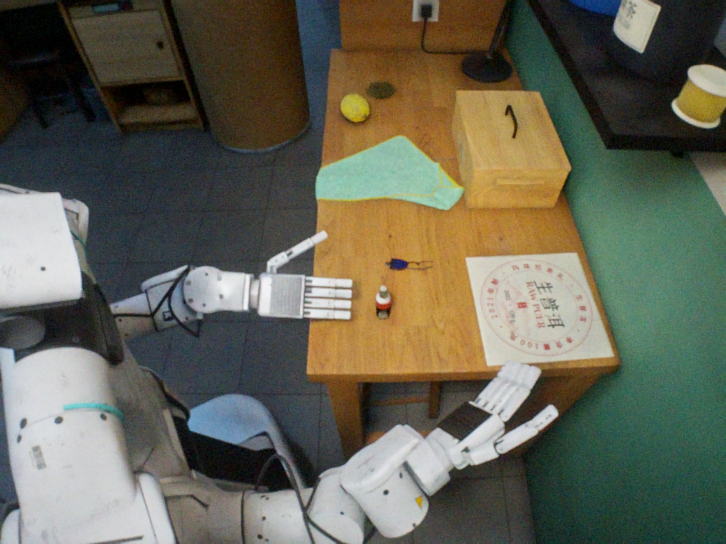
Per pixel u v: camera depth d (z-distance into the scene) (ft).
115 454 1.264
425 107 4.514
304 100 7.947
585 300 3.174
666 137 1.504
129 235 6.930
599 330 3.032
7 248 1.138
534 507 4.487
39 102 8.462
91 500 1.179
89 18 6.543
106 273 6.512
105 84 7.503
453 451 1.909
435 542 4.439
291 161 7.805
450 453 1.911
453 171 3.964
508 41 5.115
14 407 1.225
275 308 2.830
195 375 5.569
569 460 3.682
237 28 6.193
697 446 2.102
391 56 5.102
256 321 6.002
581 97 1.726
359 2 4.732
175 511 2.000
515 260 3.393
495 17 4.848
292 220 7.017
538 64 4.229
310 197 7.292
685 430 2.207
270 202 7.251
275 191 7.391
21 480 1.131
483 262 3.389
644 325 2.629
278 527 1.903
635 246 2.722
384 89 4.681
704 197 2.073
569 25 1.963
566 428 3.766
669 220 2.368
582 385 3.230
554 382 3.434
